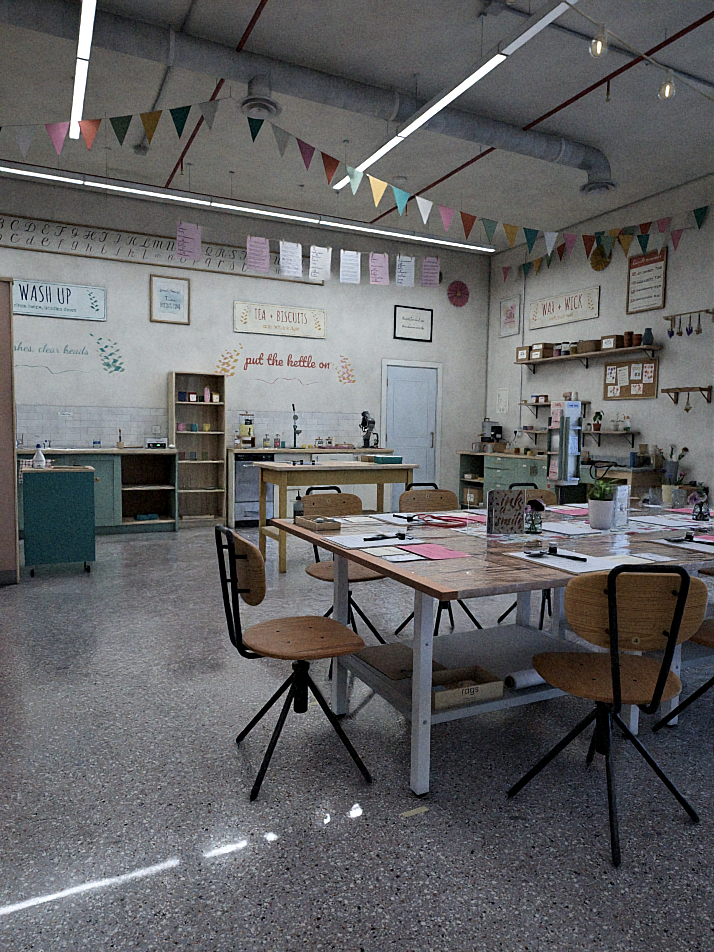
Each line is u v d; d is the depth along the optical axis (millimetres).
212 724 2535
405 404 8927
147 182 6727
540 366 8469
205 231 7569
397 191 5311
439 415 9163
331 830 1879
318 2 3837
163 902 1586
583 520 2981
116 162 6226
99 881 1655
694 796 2083
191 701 2743
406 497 3641
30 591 4496
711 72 4518
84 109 5186
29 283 6795
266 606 4210
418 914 1559
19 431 6865
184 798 2029
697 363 6444
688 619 1752
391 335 8748
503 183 6607
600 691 1822
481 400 9480
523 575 1839
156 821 1909
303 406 8265
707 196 6314
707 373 6349
